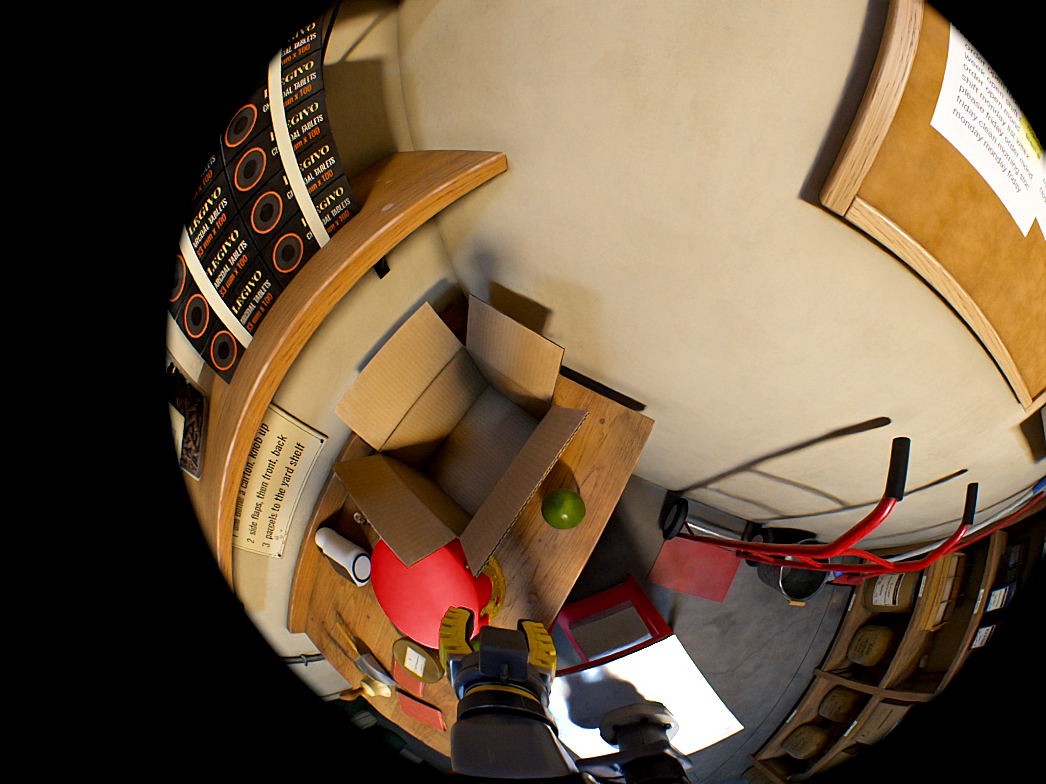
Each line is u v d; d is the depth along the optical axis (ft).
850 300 0.762
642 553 3.599
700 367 1.424
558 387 1.882
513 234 1.242
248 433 0.193
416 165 0.705
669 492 4.152
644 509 3.975
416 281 1.487
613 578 3.347
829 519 2.530
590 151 0.777
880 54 0.169
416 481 1.140
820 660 2.223
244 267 0.189
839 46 0.234
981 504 0.908
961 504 1.095
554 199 0.992
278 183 0.203
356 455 1.267
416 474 1.244
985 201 0.213
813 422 1.337
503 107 0.709
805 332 0.959
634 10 0.349
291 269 0.363
